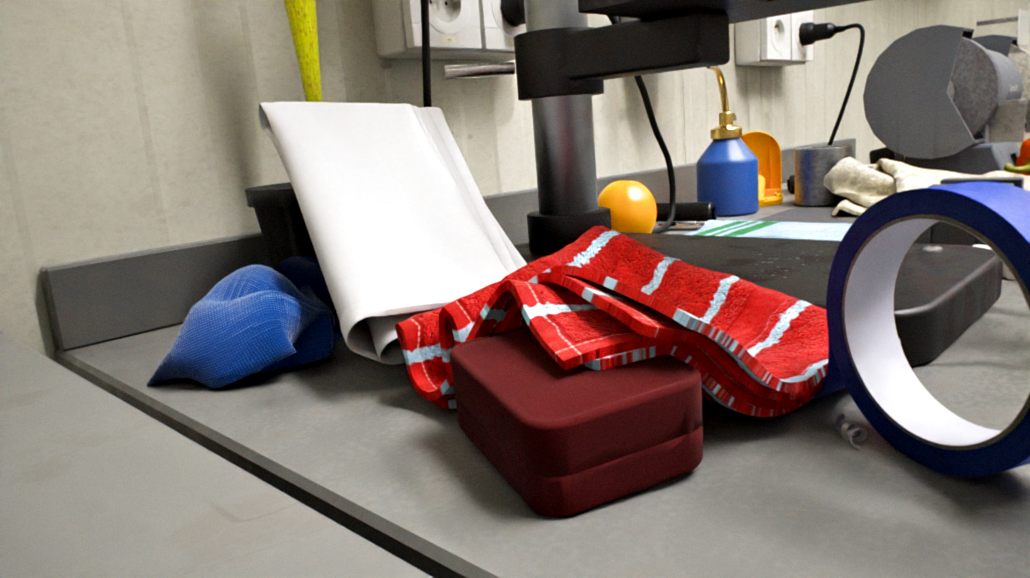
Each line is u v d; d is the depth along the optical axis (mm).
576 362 260
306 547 143
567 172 566
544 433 233
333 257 388
